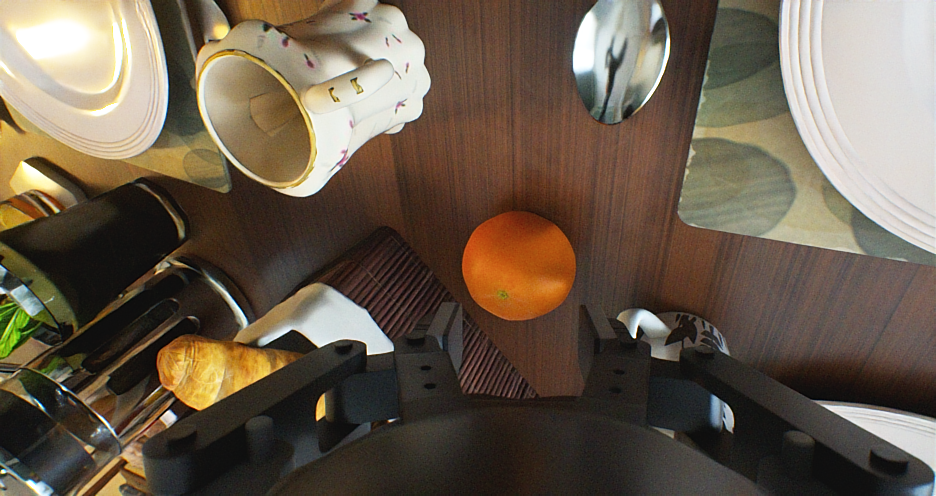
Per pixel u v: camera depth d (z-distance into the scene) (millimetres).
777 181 233
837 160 202
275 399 105
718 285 279
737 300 280
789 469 91
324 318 279
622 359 114
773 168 231
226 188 384
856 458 85
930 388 266
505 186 296
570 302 325
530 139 273
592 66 234
